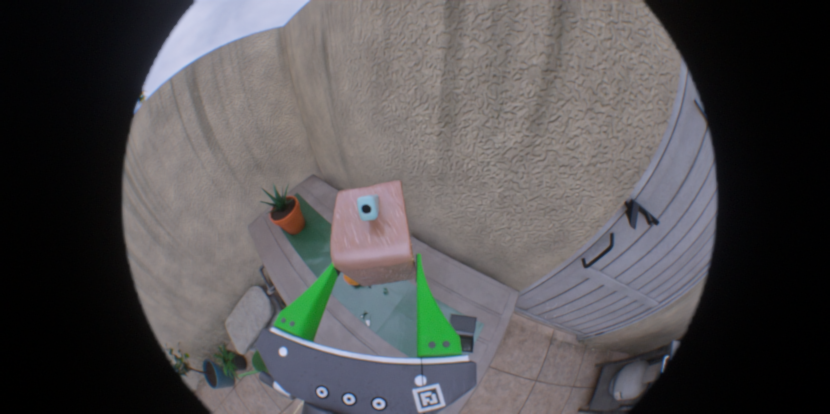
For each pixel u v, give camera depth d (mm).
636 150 138
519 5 131
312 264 552
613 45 73
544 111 235
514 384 532
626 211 196
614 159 183
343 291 493
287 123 701
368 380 51
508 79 239
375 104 448
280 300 834
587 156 223
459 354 73
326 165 923
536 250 434
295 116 724
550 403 333
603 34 74
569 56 145
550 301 588
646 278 196
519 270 531
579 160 239
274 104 587
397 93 388
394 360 71
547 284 524
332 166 878
